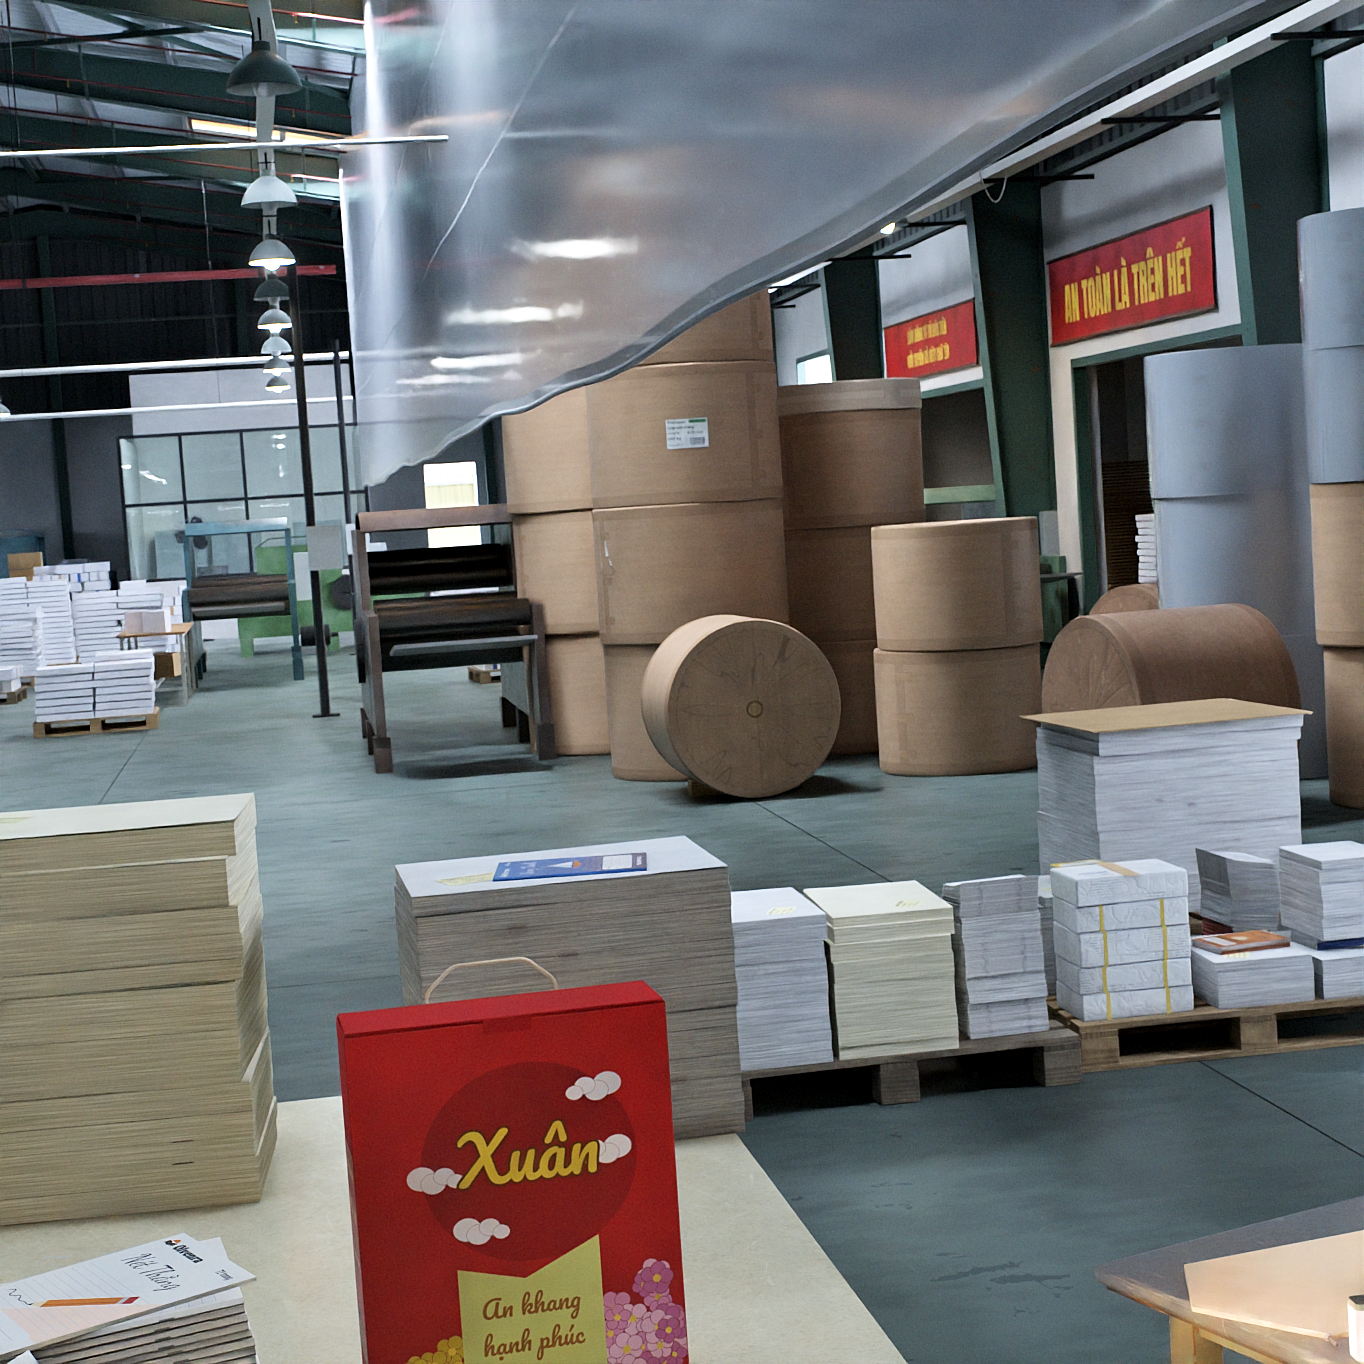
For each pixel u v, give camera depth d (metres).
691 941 3.663
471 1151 2.466
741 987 6.638
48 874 3.447
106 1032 3.450
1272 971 7.050
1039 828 9.181
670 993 3.661
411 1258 2.458
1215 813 8.609
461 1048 2.458
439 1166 2.459
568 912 3.616
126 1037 3.452
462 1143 2.464
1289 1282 2.726
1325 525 11.805
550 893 3.608
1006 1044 6.789
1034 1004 6.903
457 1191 2.465
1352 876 7.157
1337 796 11.969
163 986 3.460
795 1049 6.680
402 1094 2.446
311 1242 3.272
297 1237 3.300
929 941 6.735
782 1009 6.666
